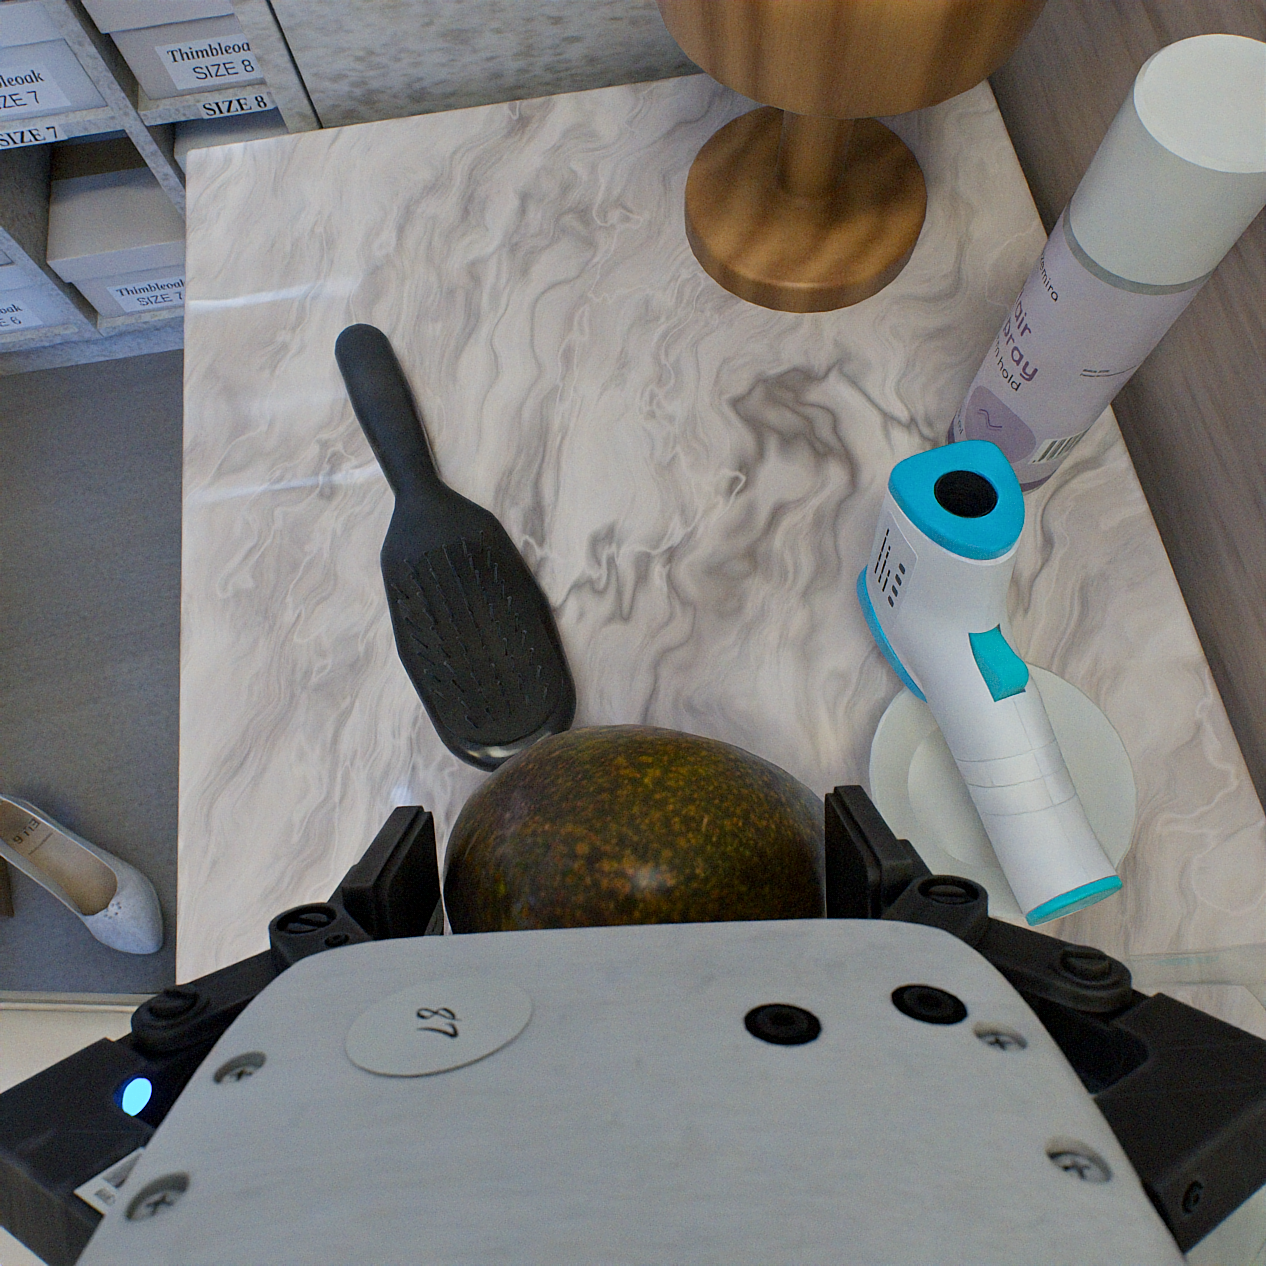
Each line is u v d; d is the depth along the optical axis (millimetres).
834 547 420
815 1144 83
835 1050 97
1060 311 315
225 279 483
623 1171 80
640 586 417
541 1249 73
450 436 447
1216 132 249
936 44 308
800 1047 97
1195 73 256
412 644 390
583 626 412
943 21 299
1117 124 266
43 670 1231
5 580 1277
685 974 114
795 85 327
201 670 413
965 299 460
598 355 458
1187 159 248
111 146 1236
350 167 505
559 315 467
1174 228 267
